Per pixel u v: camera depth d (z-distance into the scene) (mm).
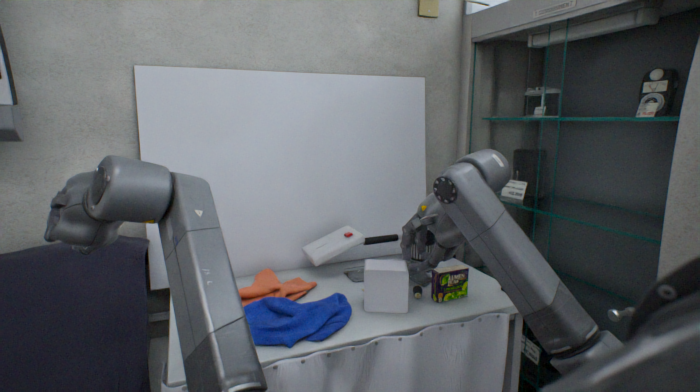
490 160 692
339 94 1161
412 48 1237
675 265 782
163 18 977
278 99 1097
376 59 1198
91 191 510
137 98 972
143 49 971
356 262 1197
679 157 763
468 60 1273
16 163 914
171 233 519
